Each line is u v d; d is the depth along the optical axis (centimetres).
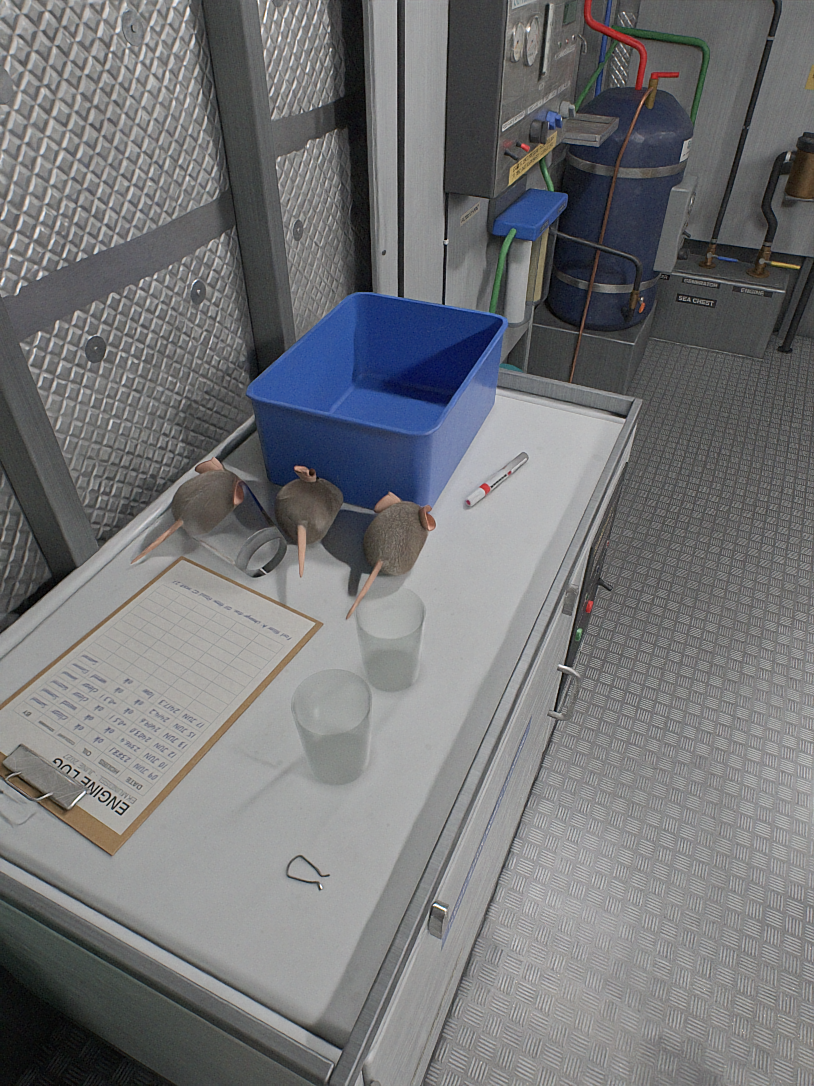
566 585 89.1
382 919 61.3
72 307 87.3
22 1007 117.6
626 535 224.1
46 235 81.2
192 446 115.6
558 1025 128.0
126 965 56.0
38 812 68.2
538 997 131.2
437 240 164.7
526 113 159.1
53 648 82.8
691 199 245.7
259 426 98.5
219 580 90.4
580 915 141.7
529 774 121.6
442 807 68.7
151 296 98.5
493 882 116.9
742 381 293.5
